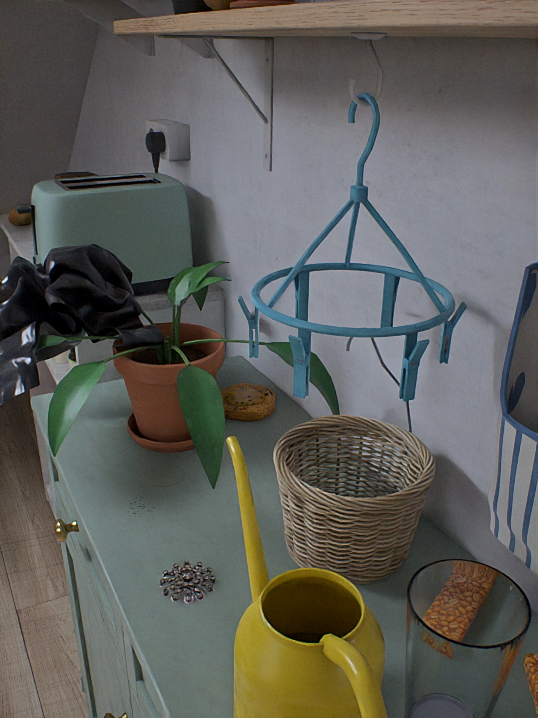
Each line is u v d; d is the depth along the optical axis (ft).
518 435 1.784
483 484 2.354
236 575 2.357
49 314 2.996
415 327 1.877
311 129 2.916
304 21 1.638
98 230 3.671
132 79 4.926
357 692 1.257
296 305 2.430
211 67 3.693
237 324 4.018
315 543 2.264
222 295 4.090
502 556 2.330
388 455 2.568
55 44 5.476
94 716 4.275
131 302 3.126
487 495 2.346
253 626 1.500
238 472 1.934
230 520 2.631
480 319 2.223
